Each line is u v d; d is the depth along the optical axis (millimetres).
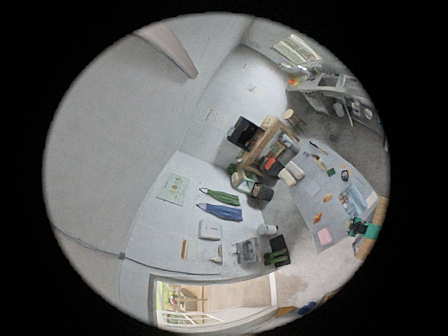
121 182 575
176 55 249
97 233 279
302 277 629
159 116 751
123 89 214
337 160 560
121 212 646
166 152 1667
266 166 2211
